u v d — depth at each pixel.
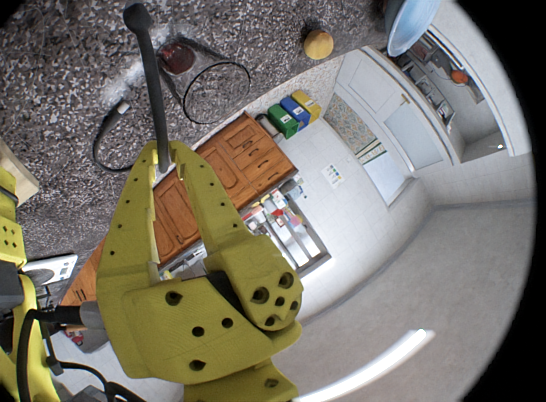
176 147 0.074
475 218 0.589
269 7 0.098
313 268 2.046
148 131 0.191
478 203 0.578
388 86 1.211
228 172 1.680
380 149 2.278
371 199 1.848
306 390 0.828
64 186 0.147
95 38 0.053
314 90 2.015
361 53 1.168
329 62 1.479
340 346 1.143
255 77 0.211
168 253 1.802
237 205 1.642
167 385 1.267
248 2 0.087
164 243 1.809
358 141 2.767
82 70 0.069
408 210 1.683
